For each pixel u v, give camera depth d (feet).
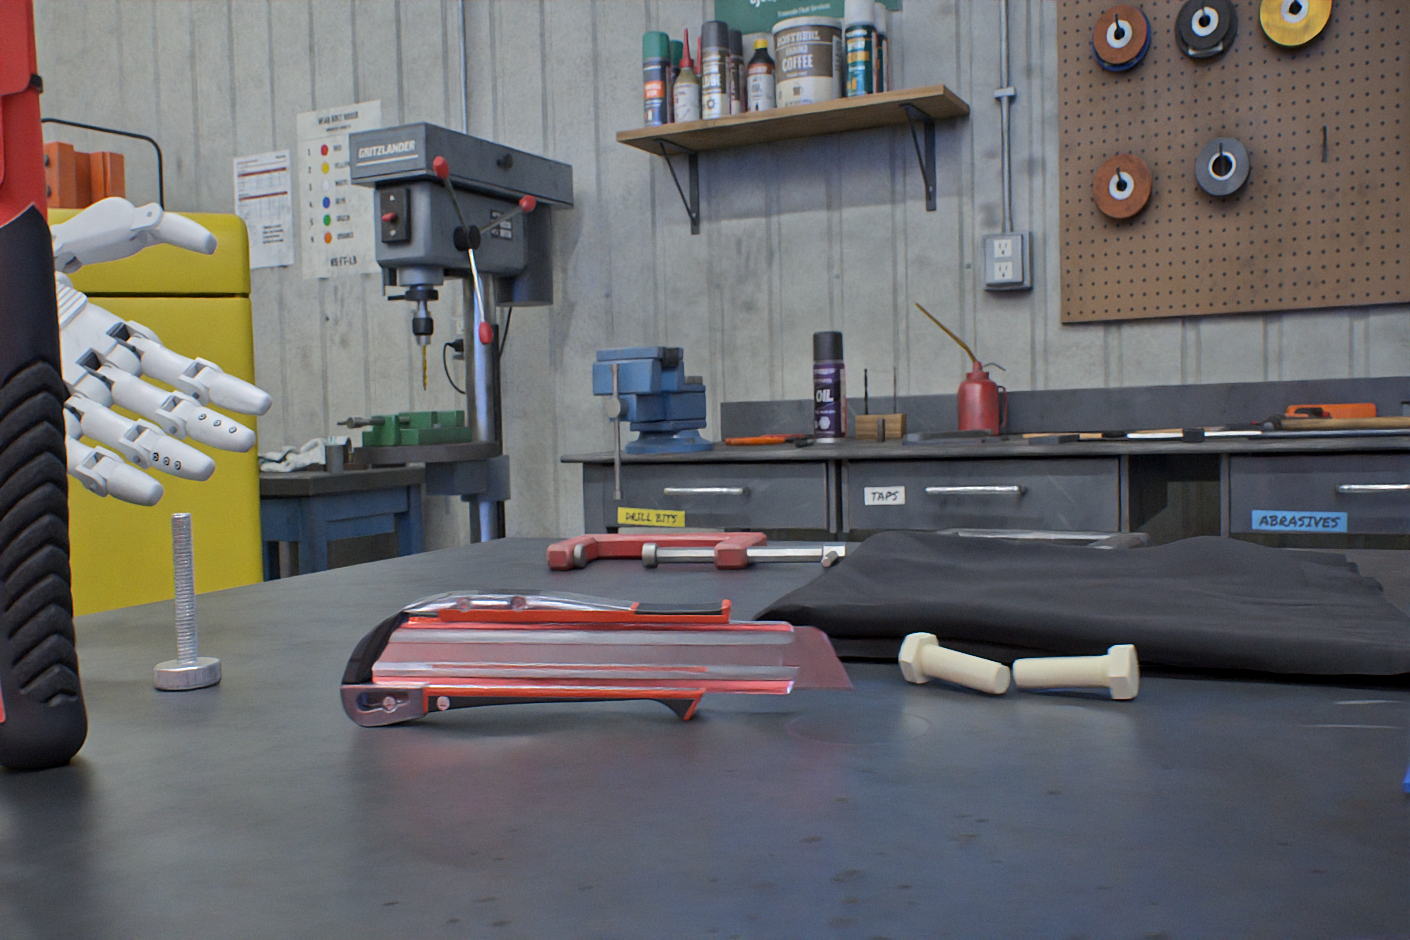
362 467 10.705
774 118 9.030
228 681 1.640
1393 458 5.965
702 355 10.169
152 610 2.309
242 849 0.987
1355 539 8.224
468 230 8.956
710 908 0.837
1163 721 1.274
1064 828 0.968
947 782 1.096
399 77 11.349
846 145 9.554
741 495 7.444
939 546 2.324
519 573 2.661
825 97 9.108
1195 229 8.446
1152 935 0.771
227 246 7.656
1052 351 8.971
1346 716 1.268
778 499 7.343
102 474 1.902
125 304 7.434
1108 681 1.370
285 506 10.086
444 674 1.378
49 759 1.237
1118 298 8.682
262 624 2.101
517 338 10.931
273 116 12.019
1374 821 0.959
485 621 1.355
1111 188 8.560
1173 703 1.346
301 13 11.787
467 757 1.232
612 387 7.406
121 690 1.608
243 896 0.888
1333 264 8.100
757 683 1.358
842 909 0.828
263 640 1.944
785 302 9.834
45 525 1.232
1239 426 7.584
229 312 7.664
